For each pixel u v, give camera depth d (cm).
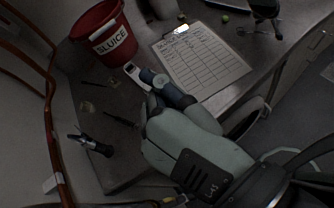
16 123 28.6
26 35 50.1
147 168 41.5
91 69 69.1
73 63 72.0
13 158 23.5
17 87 34.9
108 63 60.3
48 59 63.4
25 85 37.1
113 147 48.1
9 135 25.4
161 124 12.1
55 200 25.7
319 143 7.9
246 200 7.5
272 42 47.0
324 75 113.7
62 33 59.9
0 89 29.5
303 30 44.8
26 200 21.2
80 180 38.4
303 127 104.0
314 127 100.2
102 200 40.1
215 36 54.8
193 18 63.5
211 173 10.1
